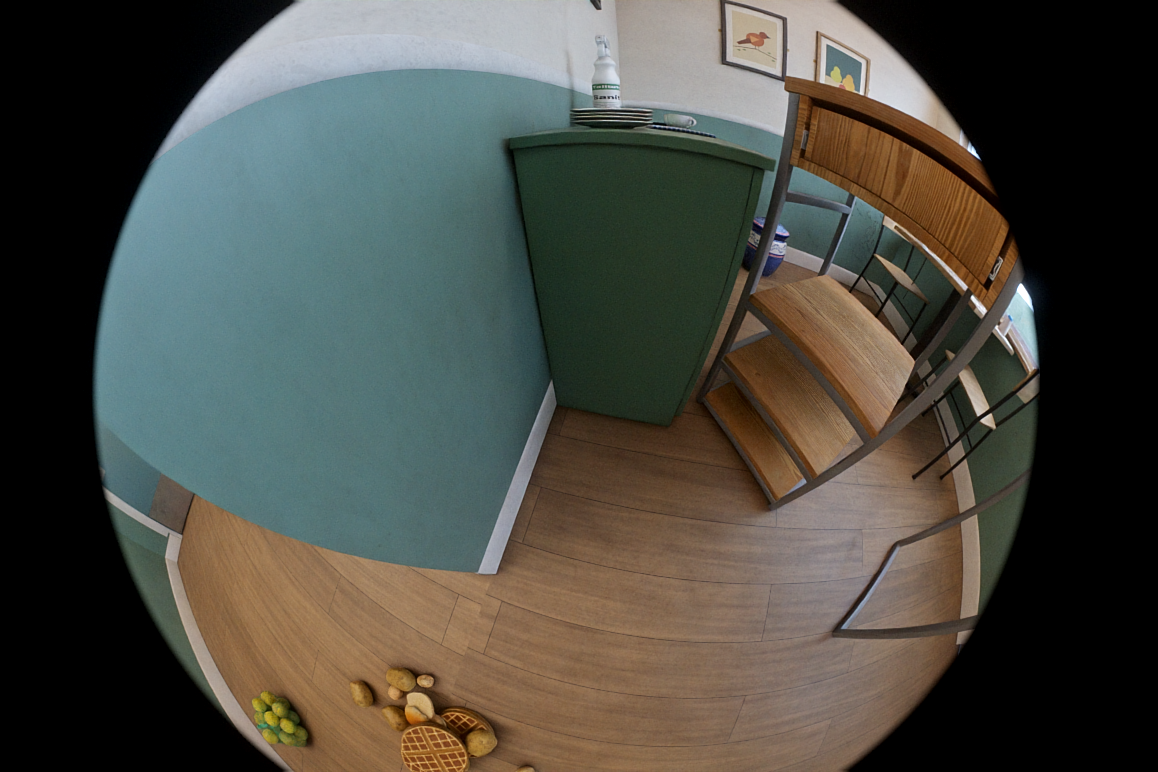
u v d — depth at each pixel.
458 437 0.429
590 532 0.718
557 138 0.320
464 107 0.228
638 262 0.480
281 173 0.088
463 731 0.324
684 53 0.711
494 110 0.281
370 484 0.254
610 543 0.694
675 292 0.506
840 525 0.580
